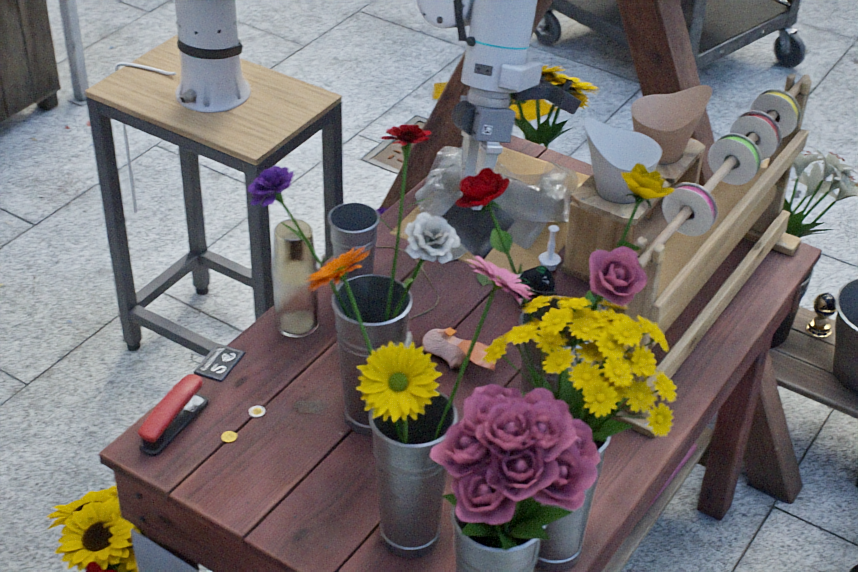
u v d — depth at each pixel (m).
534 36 4.697
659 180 1.970
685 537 2.978
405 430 1.813
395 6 4.853
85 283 3.630
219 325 3.505
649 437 2.207
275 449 2.177
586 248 2.471
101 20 4.749
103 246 3.755
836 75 4.516
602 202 2.419
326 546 2.025
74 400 3.286
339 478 2.131
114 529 2.432
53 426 3.218
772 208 2.563
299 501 2.093
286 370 2.321
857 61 4.586
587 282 2.515
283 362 2.336
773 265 2.560
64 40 4.638
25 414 3.248
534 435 1.606
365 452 2.175
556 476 1.591
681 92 2.532
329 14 4.803
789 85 2.408
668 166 2.509
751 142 2.213
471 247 2.237
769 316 2.445
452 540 2.037
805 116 4.317
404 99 4.369
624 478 2.137
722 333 2.408
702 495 3.001
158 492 2.118
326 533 2.045
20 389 3.315
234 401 2.261
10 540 2.950
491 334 2.399
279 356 2.348
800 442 3.204
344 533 2.045
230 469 2.143
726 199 2.406
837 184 3.104
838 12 4.857
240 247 3.760
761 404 2.952
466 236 2.249
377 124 4.253
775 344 3.120
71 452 3.153
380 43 4.646
